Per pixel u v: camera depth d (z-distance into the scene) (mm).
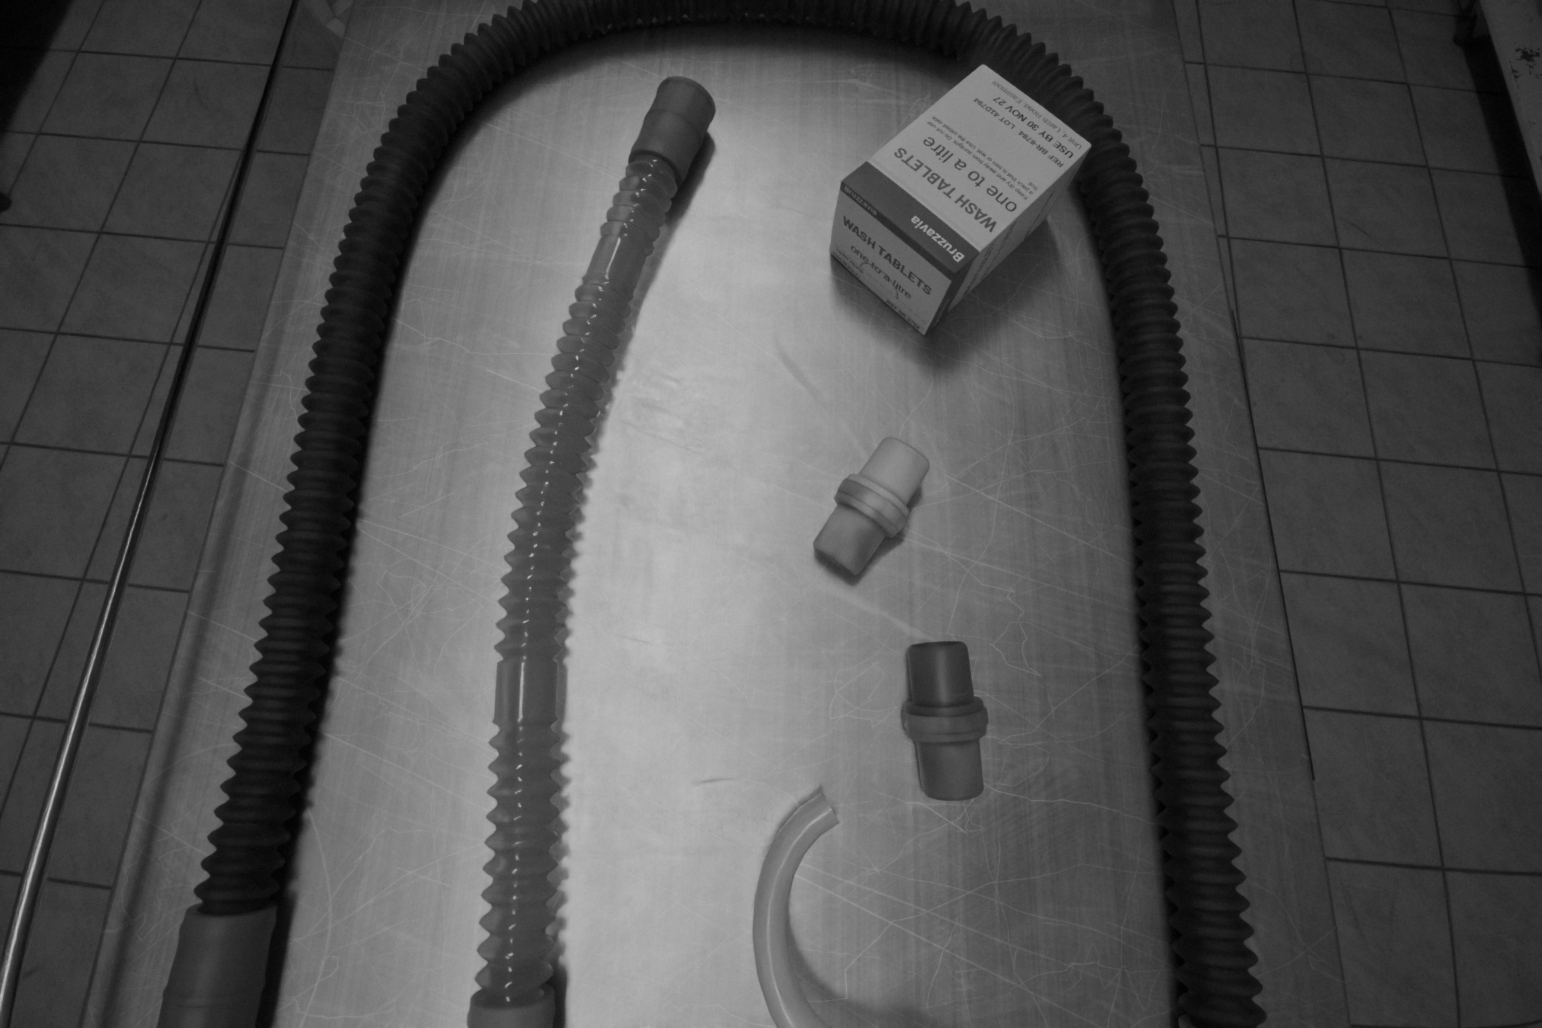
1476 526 1171
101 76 1435
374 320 314
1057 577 297
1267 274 1312
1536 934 989
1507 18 1341
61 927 986
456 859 264
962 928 259
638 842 267
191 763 274
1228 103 1430
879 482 282
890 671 286
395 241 327
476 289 336
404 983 252
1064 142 303
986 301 336
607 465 311
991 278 339
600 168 357
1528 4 1354
